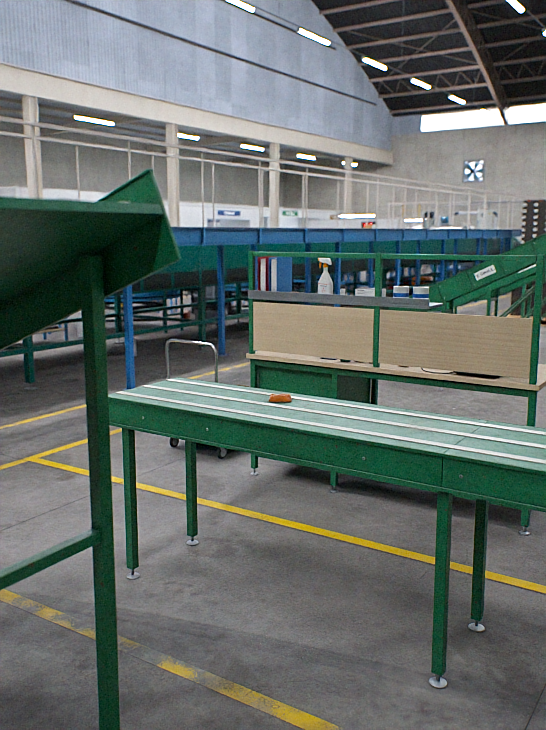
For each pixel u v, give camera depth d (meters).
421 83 23.882
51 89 18.220
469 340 4.262
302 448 3.016
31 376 8.188
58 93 18.408
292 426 3.043
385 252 15.772
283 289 5.044
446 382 4.395
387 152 34.745
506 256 4.078
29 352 8.133
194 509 4.101
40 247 1.773
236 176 35.240
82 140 27.109
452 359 4.336
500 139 32.426
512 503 2.559
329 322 4.755
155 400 3.517
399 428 3.013
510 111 32.084
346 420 3.140
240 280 11.375
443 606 2.791
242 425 3.171
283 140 27.154
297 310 4.876
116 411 3.588
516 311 14.097
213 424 3.260
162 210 1.833
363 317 4.615
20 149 24.910
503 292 10.947
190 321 10.499
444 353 4.357
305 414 3.244
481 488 2.618
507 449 2.725
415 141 34.533
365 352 4.644
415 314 4.421
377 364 4.609
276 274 4.964
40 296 2.134
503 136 32.339
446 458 2.674
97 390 1.985
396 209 35.543
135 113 20.687
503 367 4.178
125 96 20.309
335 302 4.707
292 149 33.421
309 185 37.958
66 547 1.955
